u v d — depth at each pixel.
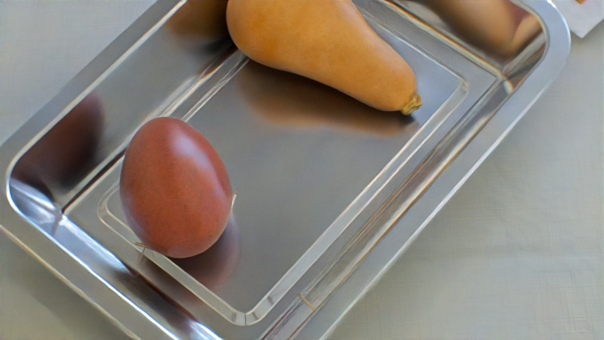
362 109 0.792
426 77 0.802
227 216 0.728
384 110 0.780
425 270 0.746
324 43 0.763
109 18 0.838
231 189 0.734
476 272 0.744
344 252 0.749
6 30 0.836
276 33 0.761
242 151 0.781
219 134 0.787
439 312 0.733
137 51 0.776
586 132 0.786
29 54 0.827
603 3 0.822
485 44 0.804
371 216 0.761
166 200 0.706
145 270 0.749
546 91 0.754
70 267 0.706
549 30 0.770
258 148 0.781
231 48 0.820
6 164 0.738
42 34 0.834
